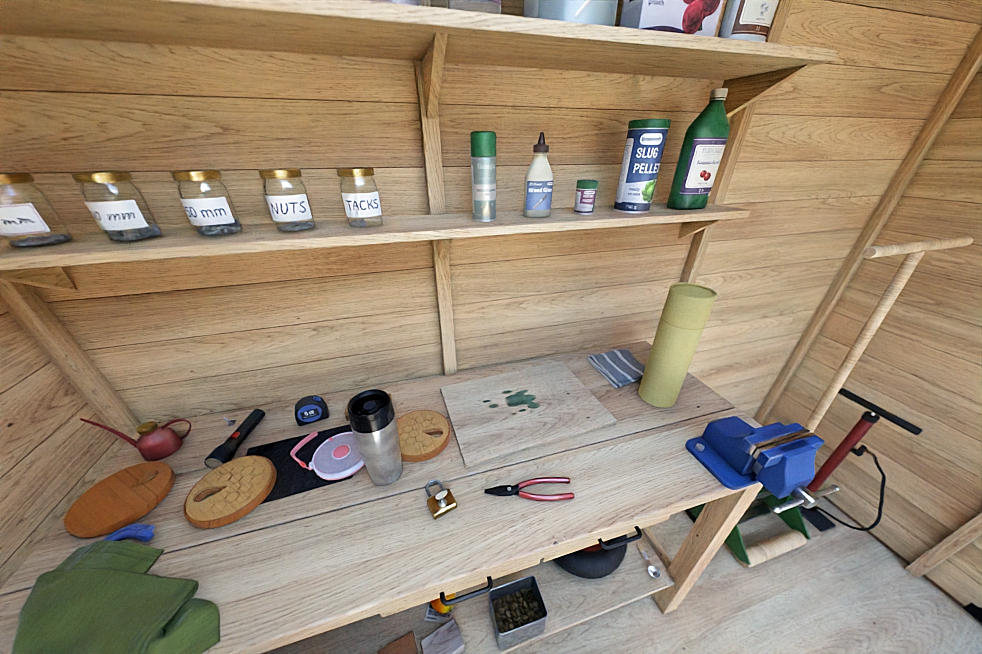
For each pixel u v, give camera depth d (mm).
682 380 831
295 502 640
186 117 587
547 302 1016
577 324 1097
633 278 1067
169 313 735
